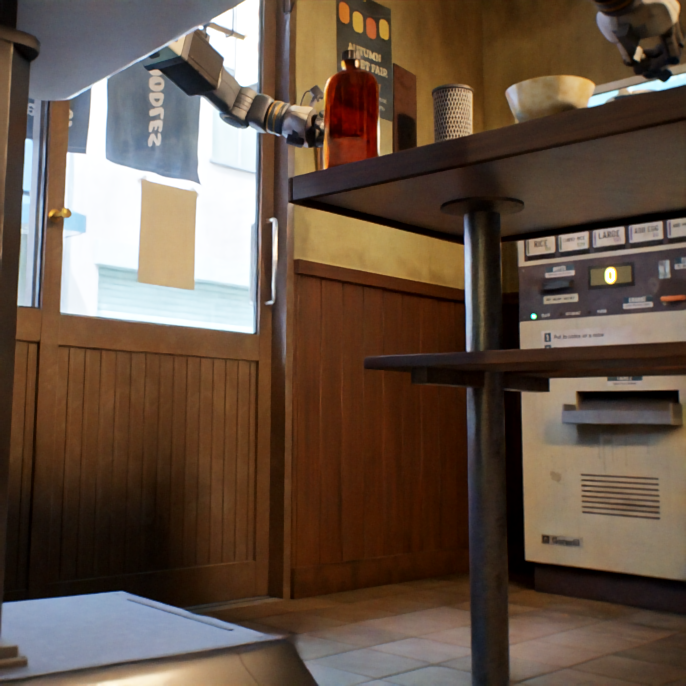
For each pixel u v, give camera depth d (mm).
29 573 2310
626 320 2937
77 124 2720
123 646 1075
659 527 2797
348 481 3092
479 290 1613
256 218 3028
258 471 2914
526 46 3740
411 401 3355
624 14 1166
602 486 2933
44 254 2421
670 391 2876
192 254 2839
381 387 3250
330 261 3132
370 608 2757
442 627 2503
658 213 1694
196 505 2752
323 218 3128
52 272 2431
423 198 1617
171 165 2983
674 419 2744
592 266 3033
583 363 1339
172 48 1600
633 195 1568
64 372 2493
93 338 2550
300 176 1602
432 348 3468
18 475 2326
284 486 2900
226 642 1104
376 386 3232
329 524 3013
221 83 1717
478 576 1553
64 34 1278
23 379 2359
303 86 3121
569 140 1252
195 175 2875
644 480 2843
